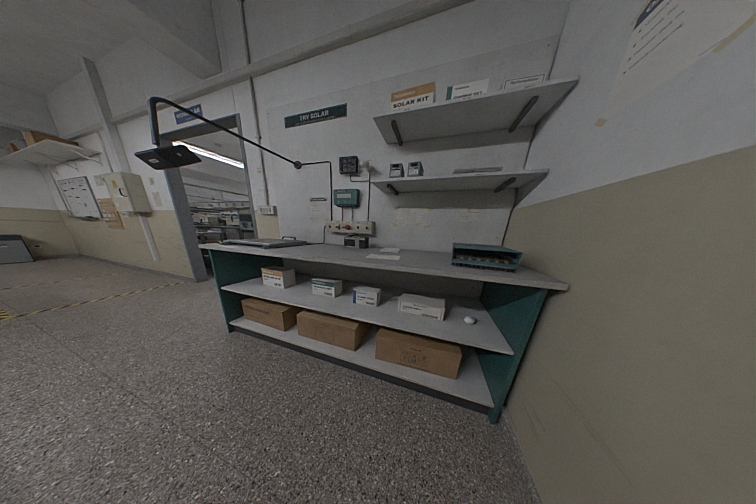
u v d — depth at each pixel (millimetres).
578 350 384
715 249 220
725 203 218
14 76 1784
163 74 1350
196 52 1042
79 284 1830
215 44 1114
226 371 824
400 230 1032
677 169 268
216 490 456
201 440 560
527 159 760
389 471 505
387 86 862
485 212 864
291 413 651
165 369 822
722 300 209
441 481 488
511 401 603
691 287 235
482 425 634
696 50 266
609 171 377
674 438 230
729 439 191
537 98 570
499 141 775
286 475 489
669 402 239
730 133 223
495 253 767
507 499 460
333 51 915
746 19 224
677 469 223
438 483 484
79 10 1195
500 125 733
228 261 1040
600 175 397
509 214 833
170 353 923
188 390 724
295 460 521
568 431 379
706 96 249
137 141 1687
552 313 477
